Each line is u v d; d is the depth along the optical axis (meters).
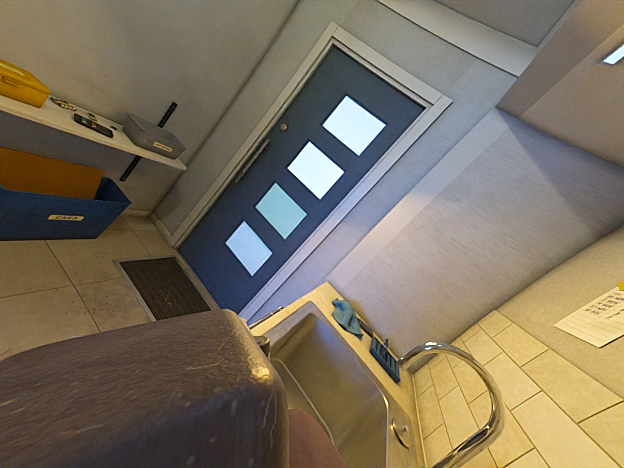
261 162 1.811
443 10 1.365
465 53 1.369
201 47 1.517
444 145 1.369
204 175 1.964
